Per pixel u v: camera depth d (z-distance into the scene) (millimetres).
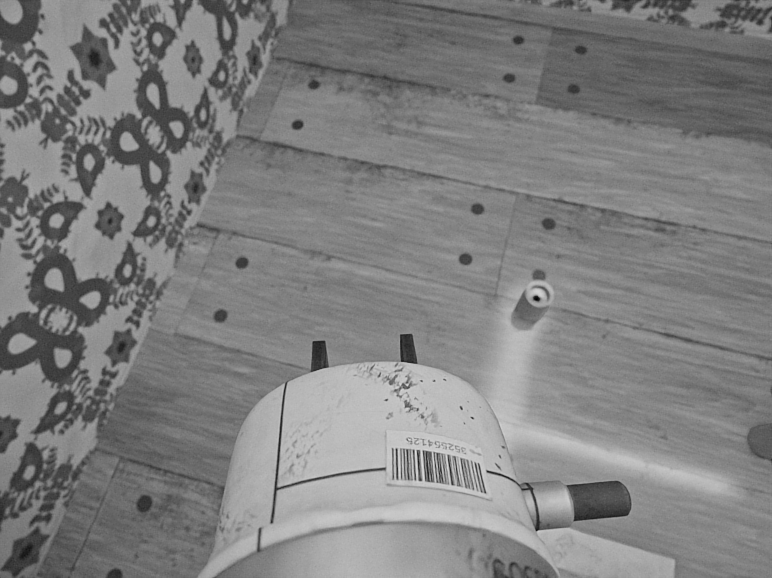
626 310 549
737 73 652
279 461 114
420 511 87
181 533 493
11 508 438
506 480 117
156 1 467
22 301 400
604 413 512
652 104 642
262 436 124
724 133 622
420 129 648
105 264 481
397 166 630
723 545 466
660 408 511
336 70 689
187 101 545
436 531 84
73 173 419
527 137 635
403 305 564
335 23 720
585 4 694
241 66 636
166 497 506
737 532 469
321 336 557
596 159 618
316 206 615
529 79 667
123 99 455
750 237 572
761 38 670
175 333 567
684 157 613
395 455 110
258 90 684
